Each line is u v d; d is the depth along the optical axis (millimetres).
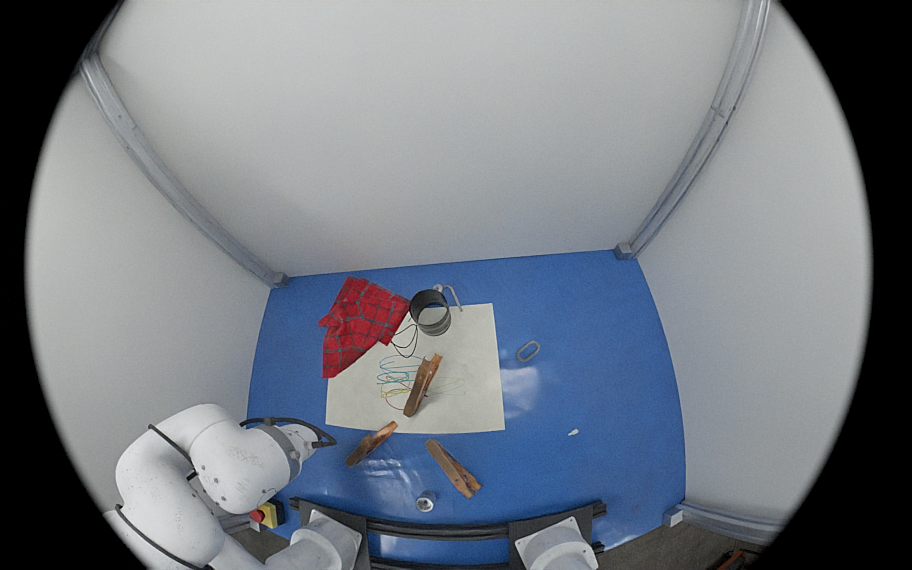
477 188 425
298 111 262
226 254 481
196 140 238
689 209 358
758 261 186
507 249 601
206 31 102
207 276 414
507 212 482
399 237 542
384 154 351
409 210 468
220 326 440
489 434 419
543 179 404
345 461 381
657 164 343
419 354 525
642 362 440
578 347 490
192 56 120
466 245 580
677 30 121
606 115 279
